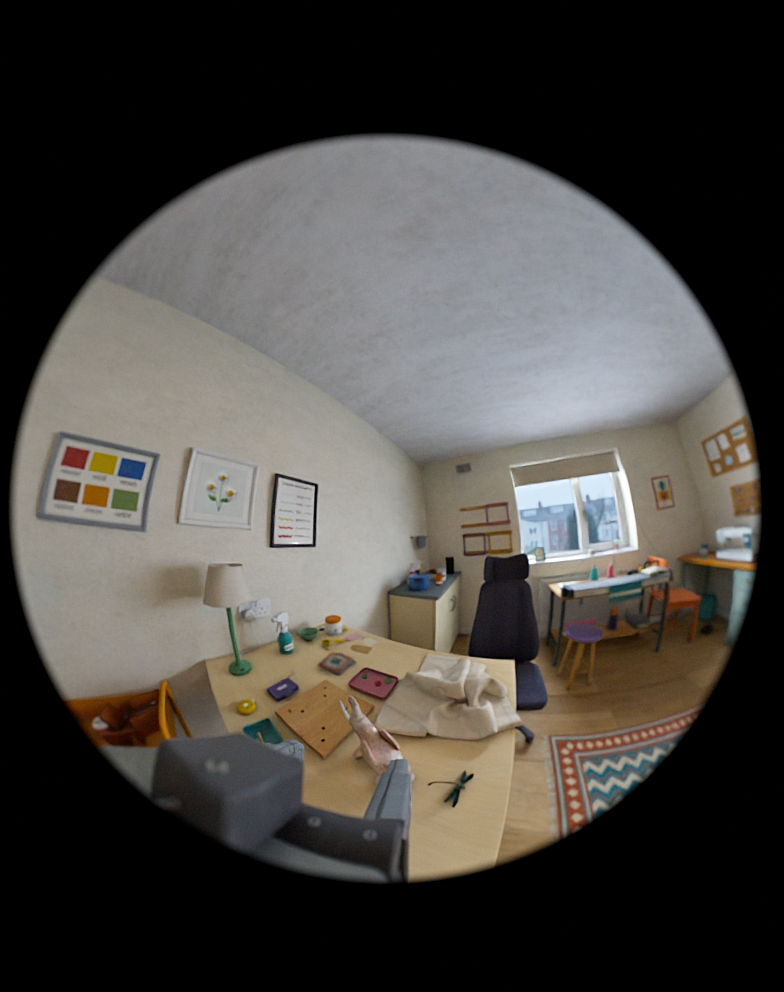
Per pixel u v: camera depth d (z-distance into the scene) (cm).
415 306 53.9
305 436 94.9
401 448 202.7
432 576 181.7
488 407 125.5
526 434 157.8
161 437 34.4
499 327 57.6
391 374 98.8
